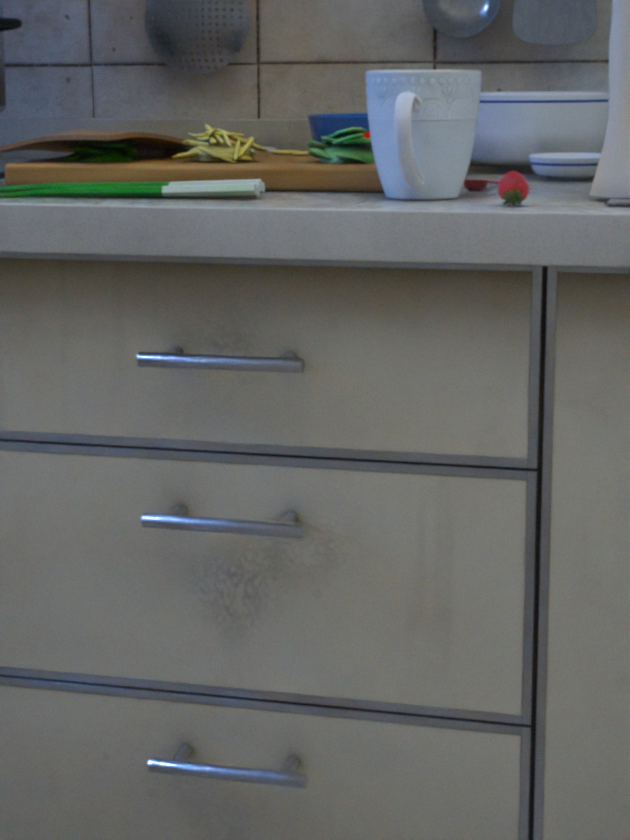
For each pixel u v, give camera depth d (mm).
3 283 1345
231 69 1832
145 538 1360
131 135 1444
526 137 1582
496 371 1253
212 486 1335
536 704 1331
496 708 1311
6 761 1440
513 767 1318
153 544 1359
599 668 1282
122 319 1324
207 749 1386
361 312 1271
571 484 1257
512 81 1756
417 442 1282
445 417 1271
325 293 1275
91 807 1428
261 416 1311
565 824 1317
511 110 1575
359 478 1300
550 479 1259
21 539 1390
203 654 1369
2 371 1362
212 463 1330
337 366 1285
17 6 1882
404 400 1277
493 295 1242
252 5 1811
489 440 1266
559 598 1278
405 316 1263
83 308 1331
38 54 1888
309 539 1322
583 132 1587
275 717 1364
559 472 1257
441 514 1289
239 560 1342
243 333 1300
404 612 1314
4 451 1377
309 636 1340
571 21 1687
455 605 1302
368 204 1258
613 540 1257
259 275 1286
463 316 1251
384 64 1787
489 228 1193
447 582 1299
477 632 1302
